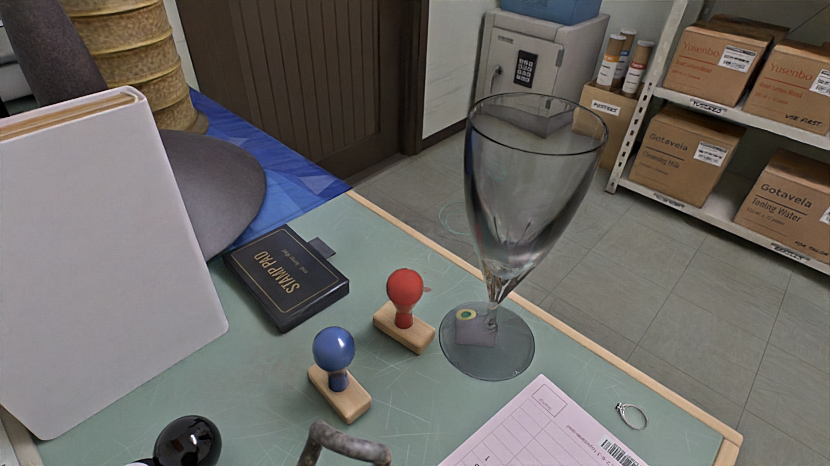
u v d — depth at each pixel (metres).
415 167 2.090
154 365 0.337
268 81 1.491
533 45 1.905
